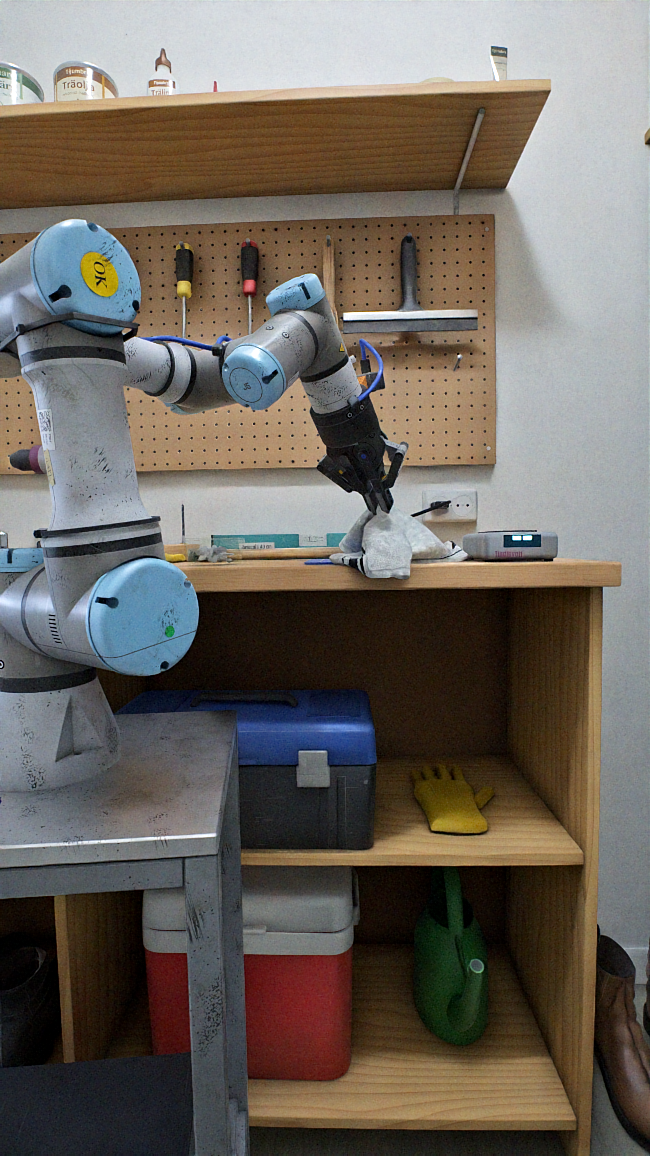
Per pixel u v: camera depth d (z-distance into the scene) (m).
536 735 0.937
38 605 0.434
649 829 1.125
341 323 1.075
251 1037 0.837
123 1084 0.612
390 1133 0.851
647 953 1.132
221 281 1.079
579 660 0.763
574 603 0.778
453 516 1.081
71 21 1.085
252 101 0.850
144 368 0.547
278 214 1.091
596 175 1.065
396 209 1.082
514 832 0.810
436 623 1.101
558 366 1.086
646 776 1.120
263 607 1.112
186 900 0.392
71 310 0.366
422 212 1.081
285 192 1.076
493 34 1.059
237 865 0.681
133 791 0.463
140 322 1.088
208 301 1.082
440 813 0.835
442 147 0.956
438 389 1.075
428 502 1.081
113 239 0.386
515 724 1.051
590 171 1.065
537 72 1.060
